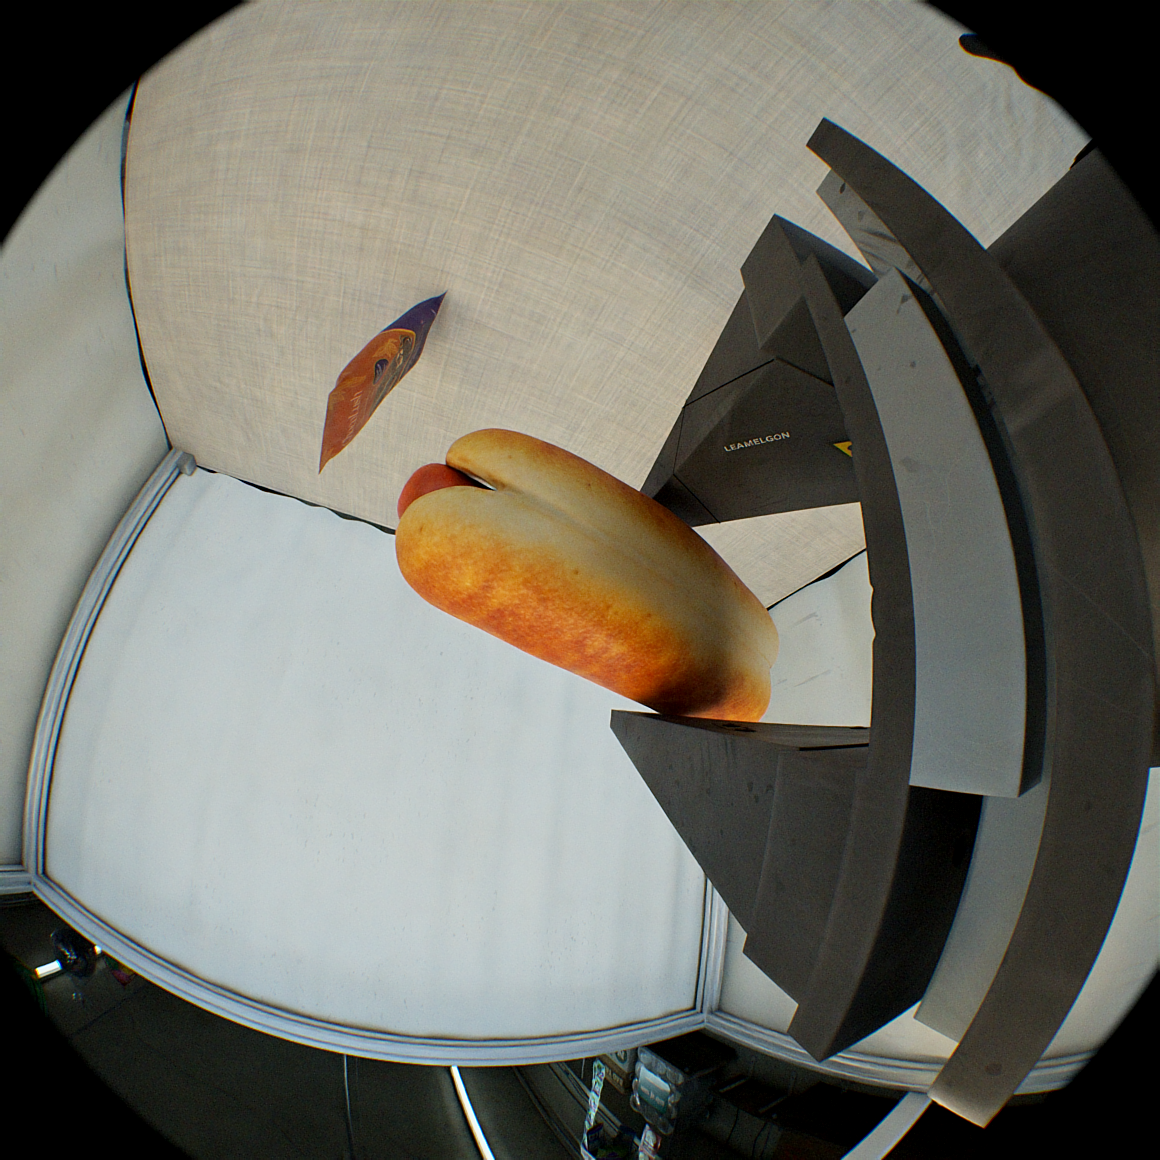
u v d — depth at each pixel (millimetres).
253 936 264
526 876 470
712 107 130
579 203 217
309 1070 701
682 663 86
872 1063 167
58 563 208
